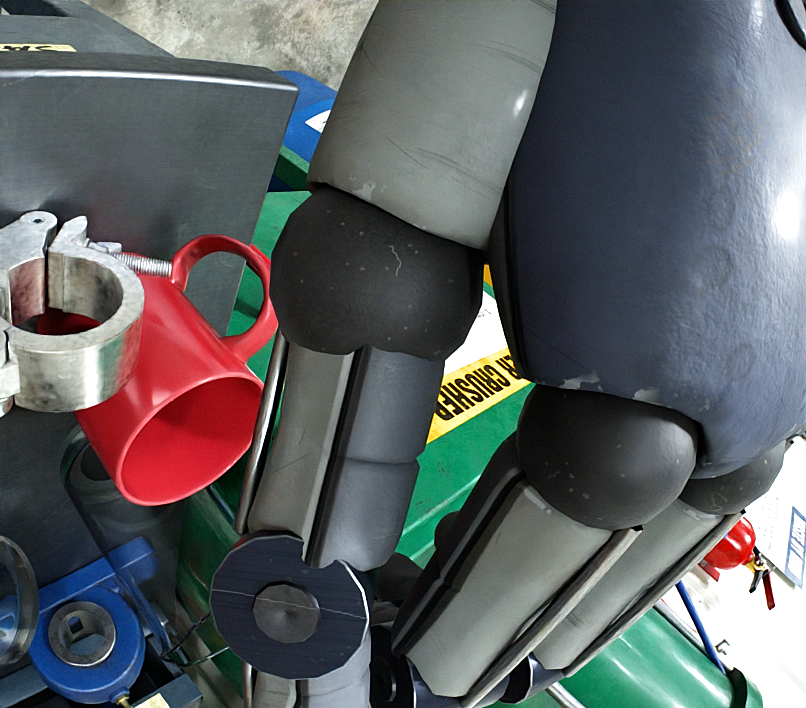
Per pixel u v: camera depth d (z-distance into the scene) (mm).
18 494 306
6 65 164
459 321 54
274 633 53
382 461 54
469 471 455
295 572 53
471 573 57
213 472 274
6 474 288
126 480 240
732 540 1138
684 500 58
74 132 201
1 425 265
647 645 484
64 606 376
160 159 243
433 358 55
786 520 1589
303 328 53
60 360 163
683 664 478
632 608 70
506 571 54
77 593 391
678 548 61
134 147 228
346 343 51
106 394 187
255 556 53
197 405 291
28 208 207
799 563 1422
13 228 196
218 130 256
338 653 53
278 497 55
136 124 221
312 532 52
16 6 428
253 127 270
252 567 53
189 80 225
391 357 52
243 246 262
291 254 52
